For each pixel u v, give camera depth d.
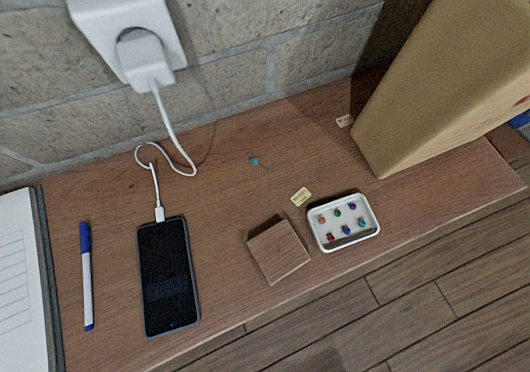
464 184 0.407
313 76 0.436
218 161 0.408
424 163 0.418
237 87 0.380
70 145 0.349
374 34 0.400
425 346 1.110
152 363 0.311
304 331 1.113
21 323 0.312
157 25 0.215
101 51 0.216
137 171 0.398
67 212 0.372
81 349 0.315
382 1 0.348
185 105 0.369
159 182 0.392
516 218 1.324
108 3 0.194
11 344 0.305
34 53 0.234
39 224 0.362
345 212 0.380
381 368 1.076
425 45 0.241
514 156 1.198
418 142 0.291
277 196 0.390
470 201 0.397
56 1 0.209
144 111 0.346
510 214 1.331
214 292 0.340
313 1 0.300
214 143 0.419
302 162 0.412
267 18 0.295
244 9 0.273
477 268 1.231
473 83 0.213
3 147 0.315
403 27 0.415
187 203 0.382
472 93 0.216
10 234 0.347
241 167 0.405
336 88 0.466
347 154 0.419
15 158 0.337
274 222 0.376
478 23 0.196
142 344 0.318
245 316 0.331
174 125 0.404
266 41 0.327
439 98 0.248
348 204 0.385
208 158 0.409
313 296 1.164
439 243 1.266
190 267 0.342
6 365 0.298
